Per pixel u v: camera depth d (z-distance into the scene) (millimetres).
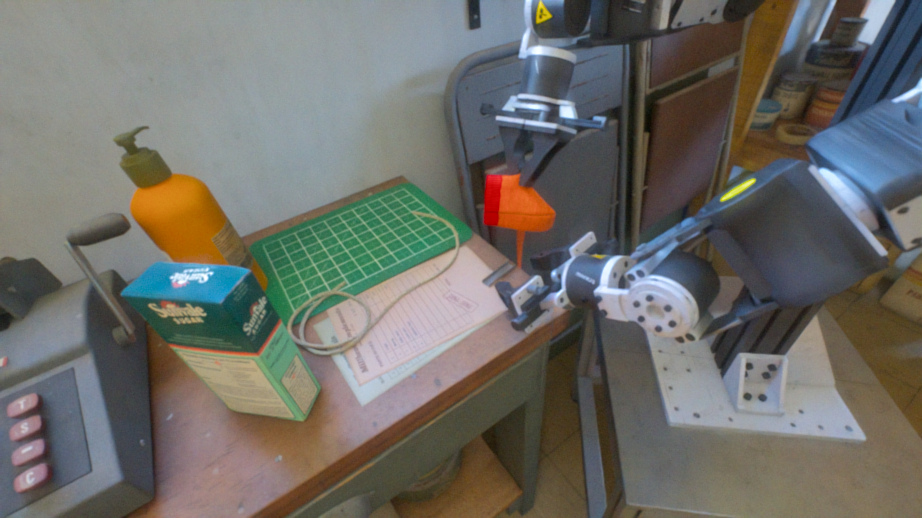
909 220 237
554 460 1009
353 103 651
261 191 640
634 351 685
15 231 497
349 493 401
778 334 540
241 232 655
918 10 321
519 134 472
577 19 430
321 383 427
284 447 377
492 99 710
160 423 408
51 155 480
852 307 1283
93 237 385
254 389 360
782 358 562
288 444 379
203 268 311
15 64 428
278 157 628
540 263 498
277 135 611
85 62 456
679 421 578
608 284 360
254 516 337
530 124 450
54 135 472
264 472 361
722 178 1266
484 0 687
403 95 692
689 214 1579
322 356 454
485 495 818
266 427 394
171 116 526
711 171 1236
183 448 385
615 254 1172
